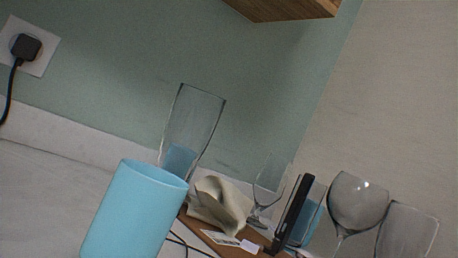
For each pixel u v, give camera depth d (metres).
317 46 0.978
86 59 0.676
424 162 0.720
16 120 0.618
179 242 0.491
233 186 0.664
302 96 0.981
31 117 0.630
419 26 0.857
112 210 0.310
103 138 0.701
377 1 0.995
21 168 0.513
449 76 0.750
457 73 0.740
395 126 0.801
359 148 0.851
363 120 0.874
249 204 0.702
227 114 0.863
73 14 0.652
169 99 0.778
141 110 0.750
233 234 0.622
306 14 0.669
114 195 0.314
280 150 0.973
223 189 0.653
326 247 0.814
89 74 0.684
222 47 0.824
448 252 0.625
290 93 0.956
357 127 0.879
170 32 0.753
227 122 0.867
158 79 0.757
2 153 0.541
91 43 0.676
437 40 0.805
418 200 0.699
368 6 1.015
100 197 0.539
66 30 0.650
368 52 0.947
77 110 0.684
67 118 0.666
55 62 0.650
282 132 0.965
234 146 0.890
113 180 0.323
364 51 0.959
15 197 0.411
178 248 0.476
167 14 0.743
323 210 0.798
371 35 0.963
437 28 0.817
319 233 0.843
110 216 0.310
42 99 0.649
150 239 0.316
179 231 0.545
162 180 0.376
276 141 0.960
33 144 0.639
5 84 0.616
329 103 0.982
